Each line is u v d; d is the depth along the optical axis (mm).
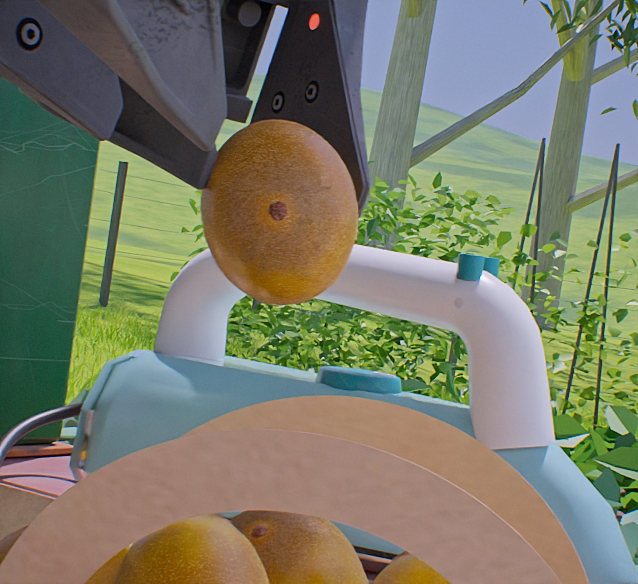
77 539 427
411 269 698
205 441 416
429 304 689
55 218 859
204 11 376
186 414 719
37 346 859
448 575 409
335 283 718
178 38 370
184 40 371
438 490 408
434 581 420
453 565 409
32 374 859
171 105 369
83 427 744
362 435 534
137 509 421
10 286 836
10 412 848
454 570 409
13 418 851
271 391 710
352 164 474
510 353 666
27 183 837
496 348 667
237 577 414
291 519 494
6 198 825
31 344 855
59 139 853
